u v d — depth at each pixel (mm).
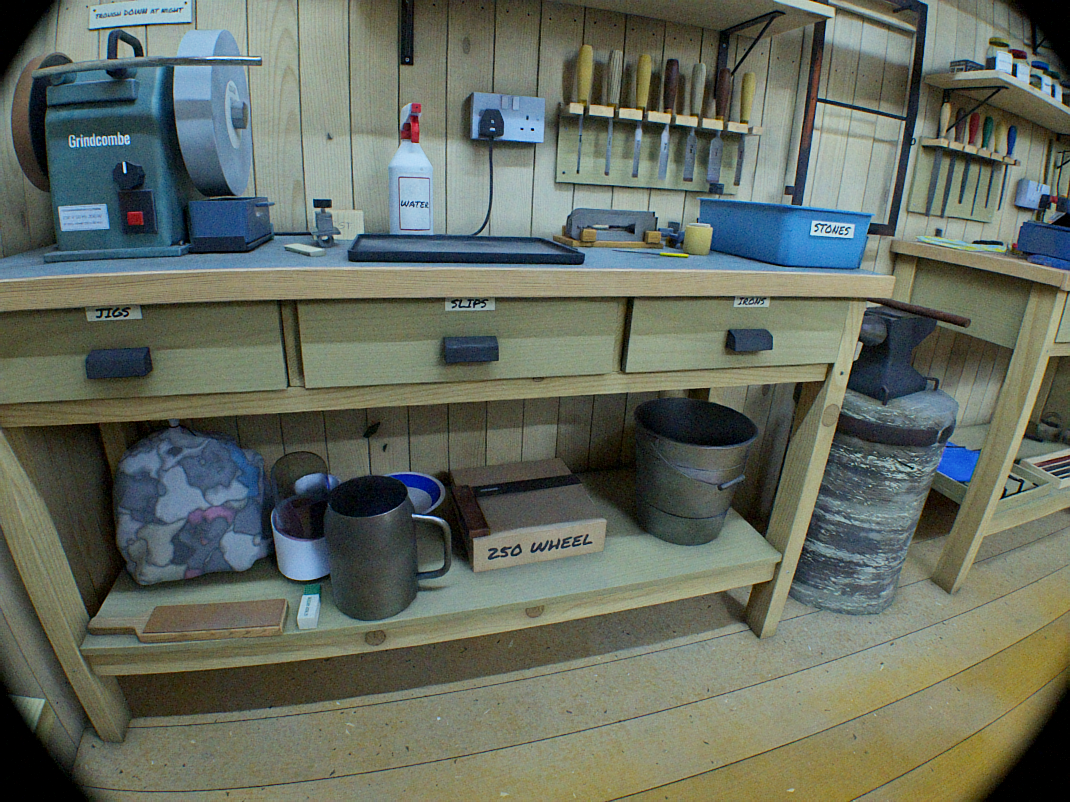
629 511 1262
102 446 1081
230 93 750
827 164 1322
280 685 1023
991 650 1138
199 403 705
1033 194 1521
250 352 684
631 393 1399
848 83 1258
